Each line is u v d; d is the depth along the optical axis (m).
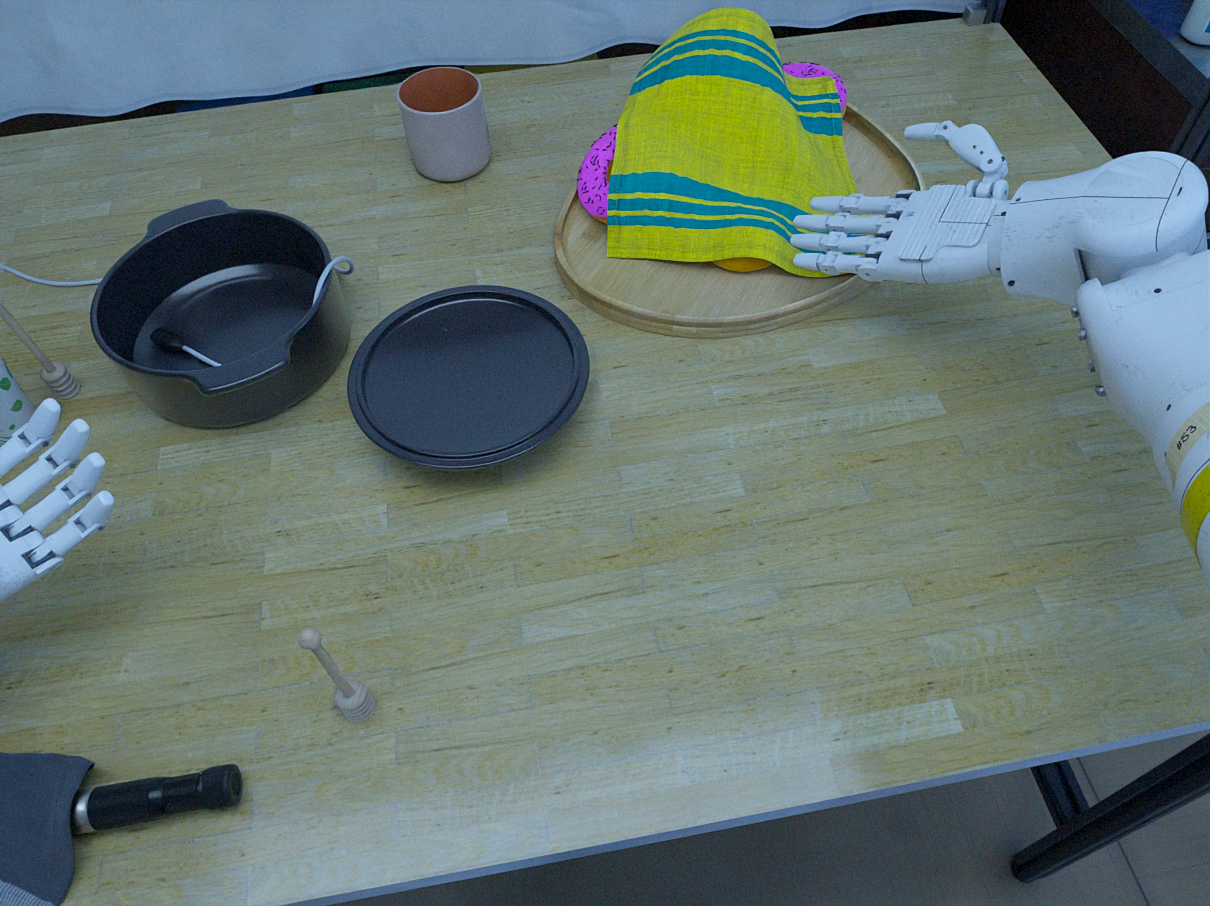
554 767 0.542
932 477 0.658
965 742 0.544
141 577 0.625
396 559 0.629
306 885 0.506
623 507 0.649
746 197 0.788
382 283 0.793
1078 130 0.901
